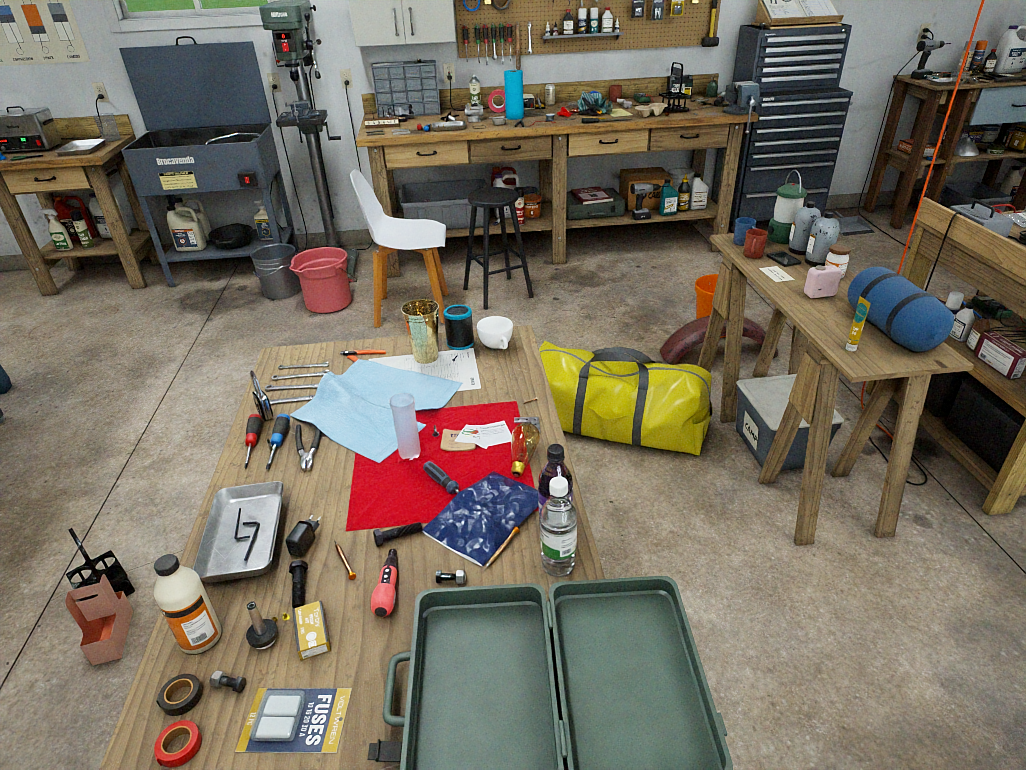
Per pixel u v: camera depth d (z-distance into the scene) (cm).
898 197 475.1
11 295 436.9
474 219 392.2
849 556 233.6
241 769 95.6
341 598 120.0
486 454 151.9
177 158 395.9
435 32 399.8
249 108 428.3
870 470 269.9
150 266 469.4
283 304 412.6
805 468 226.9
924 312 195.4
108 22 397.3
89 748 186.1
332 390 169.9
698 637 208.9
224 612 118.3
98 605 207.6
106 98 419.8
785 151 441.7
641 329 371.8
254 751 97.5
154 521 259.3
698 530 246.1
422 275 441.5
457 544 129.1
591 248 469.8
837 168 501.9
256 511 137.2
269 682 106.8
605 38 432.4
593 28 422.0
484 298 395.0
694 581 226.9
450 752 95.9
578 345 359.6
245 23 405.6
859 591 221.2
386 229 383.5
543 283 425.2
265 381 180.8
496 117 404.0
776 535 242.8
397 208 471.6
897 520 237.6
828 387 214.4
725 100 413.8
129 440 302.9
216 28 406.3
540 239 486.9
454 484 140.2
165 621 117.2
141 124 430.7
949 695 190.6
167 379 344.9
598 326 376.3
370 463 150.7
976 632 207.1
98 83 414.7
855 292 218.9
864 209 514.9
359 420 160.8
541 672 105.9
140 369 354.1
